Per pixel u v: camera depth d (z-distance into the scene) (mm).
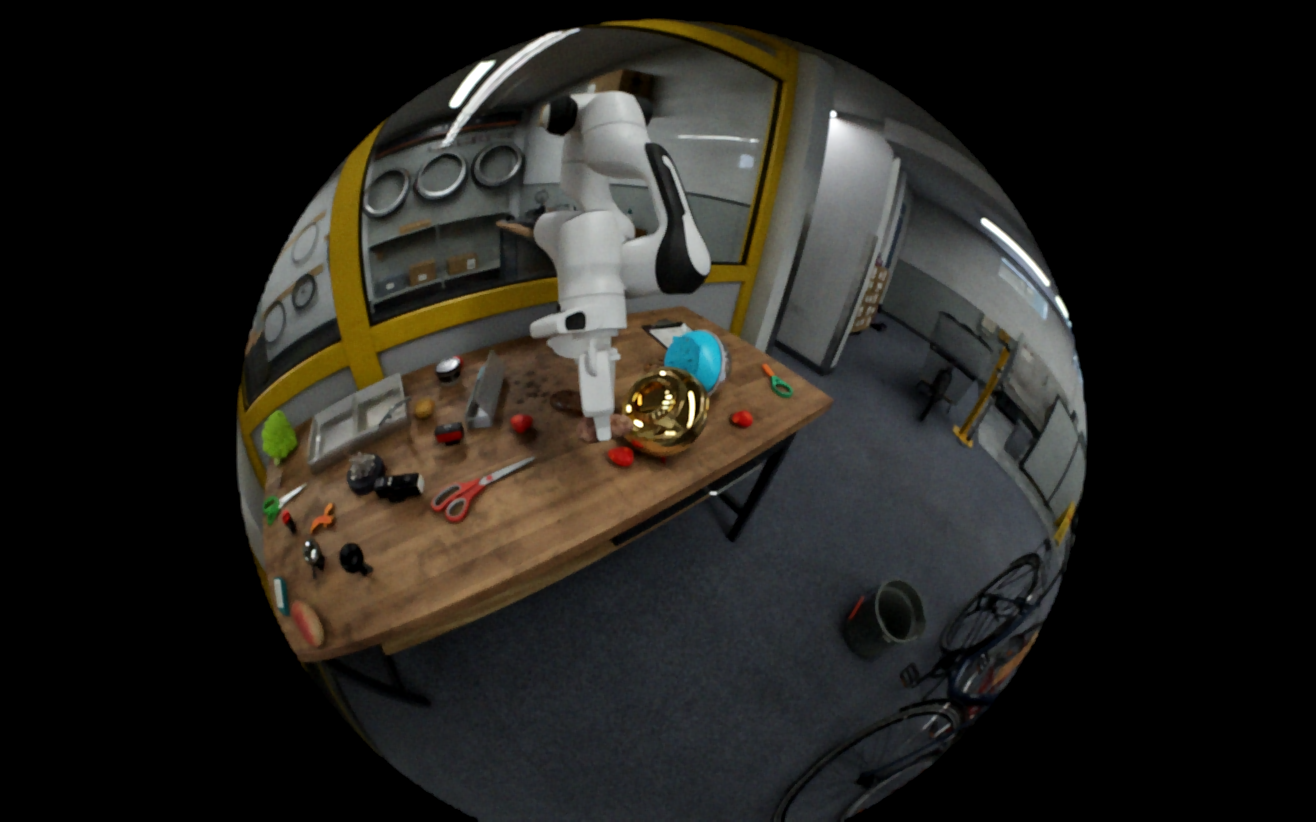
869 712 843
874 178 1591
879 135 1278
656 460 651
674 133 1468
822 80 657
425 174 2369
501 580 430
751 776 686
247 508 265
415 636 733
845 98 1014
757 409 824
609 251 390
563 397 733
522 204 3519
